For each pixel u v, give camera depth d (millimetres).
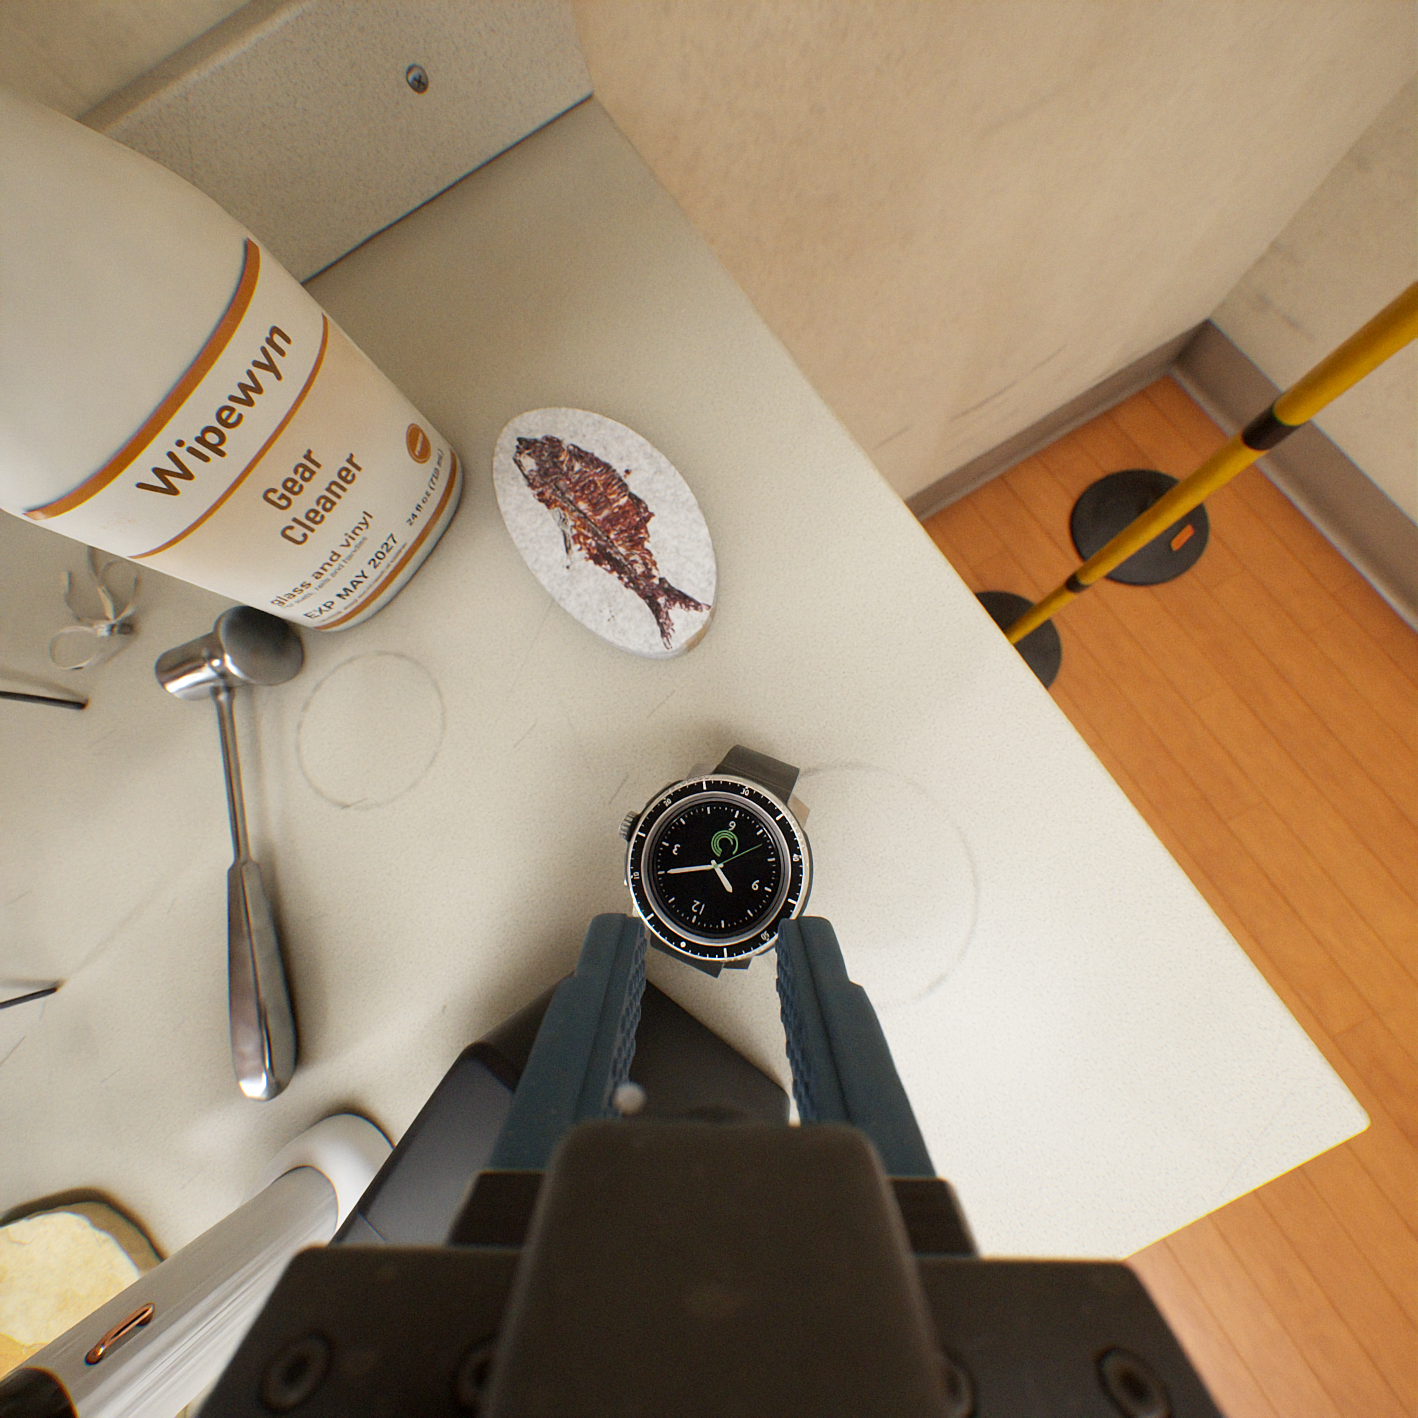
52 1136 232
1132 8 411
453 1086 121
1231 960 183
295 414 174
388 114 252
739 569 230
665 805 152
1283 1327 825
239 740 250
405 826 232
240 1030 213
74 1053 236
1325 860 914
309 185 259
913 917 198
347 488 200
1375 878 900
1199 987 183
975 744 205
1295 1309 826
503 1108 119
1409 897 890
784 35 318
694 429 243
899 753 208
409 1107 213
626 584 225
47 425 135
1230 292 938
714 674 224
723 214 390
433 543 247
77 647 272
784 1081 196
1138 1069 181
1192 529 1002
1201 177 628
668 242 261
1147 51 449
